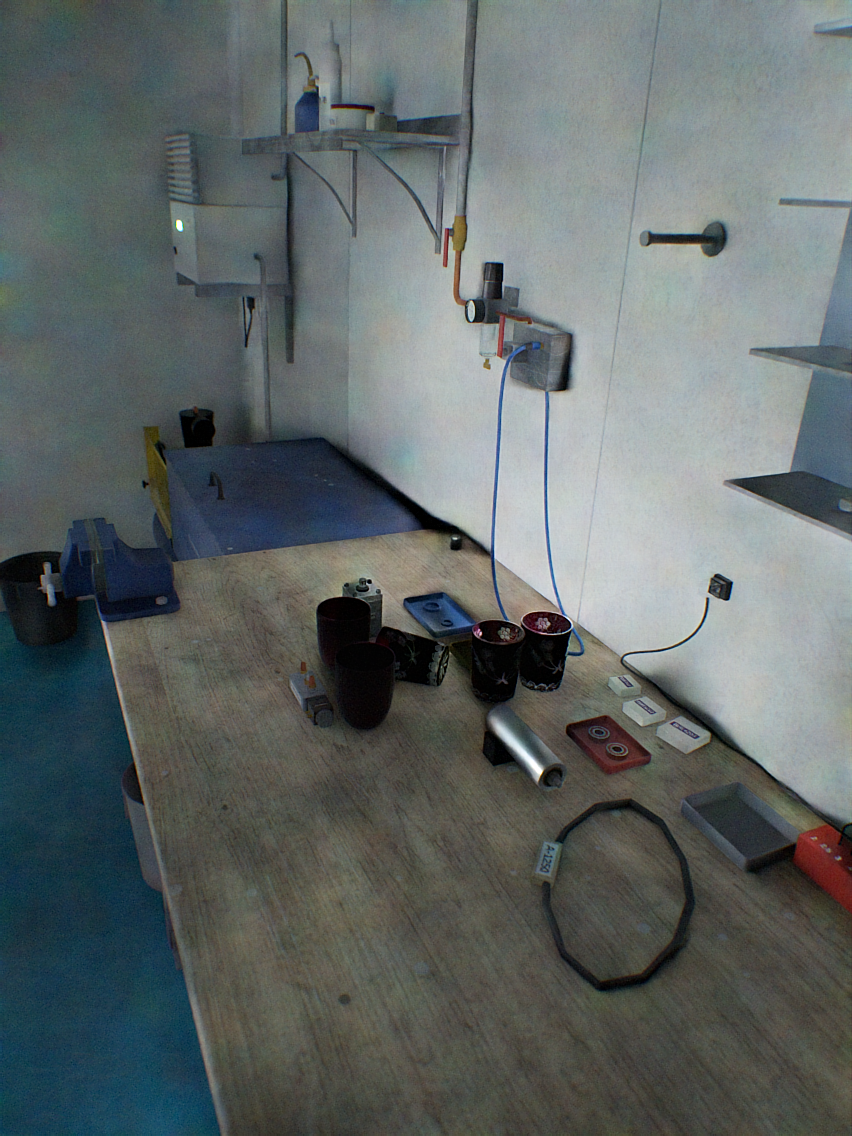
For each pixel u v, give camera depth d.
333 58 1.791
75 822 2.215
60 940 1.875
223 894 0.869
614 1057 0.723
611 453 1.306
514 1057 0.719
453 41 1.571
